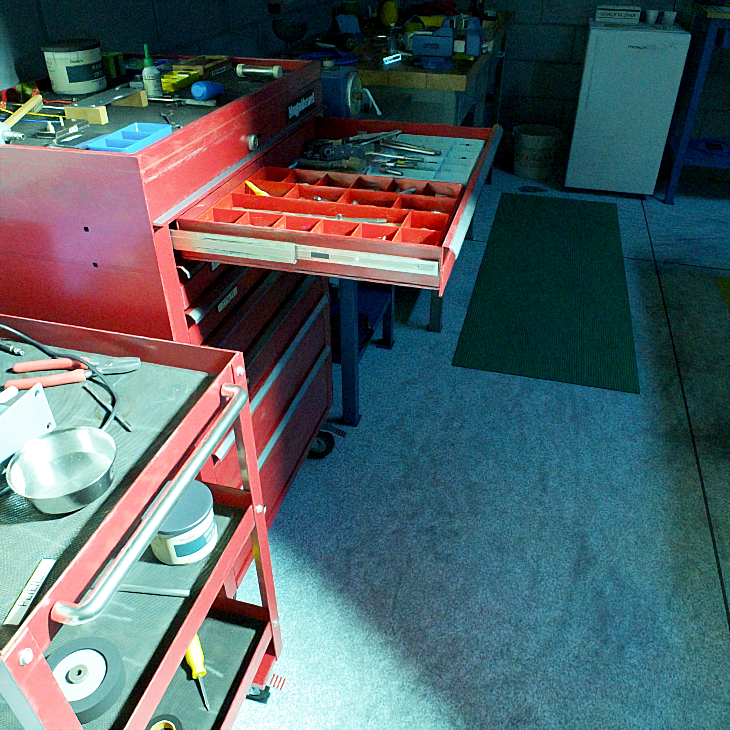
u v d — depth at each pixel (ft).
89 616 1.767
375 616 4.658
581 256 9.600
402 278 2.703
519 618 4.639
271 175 3.600
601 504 5.548
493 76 12.607
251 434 3.009
